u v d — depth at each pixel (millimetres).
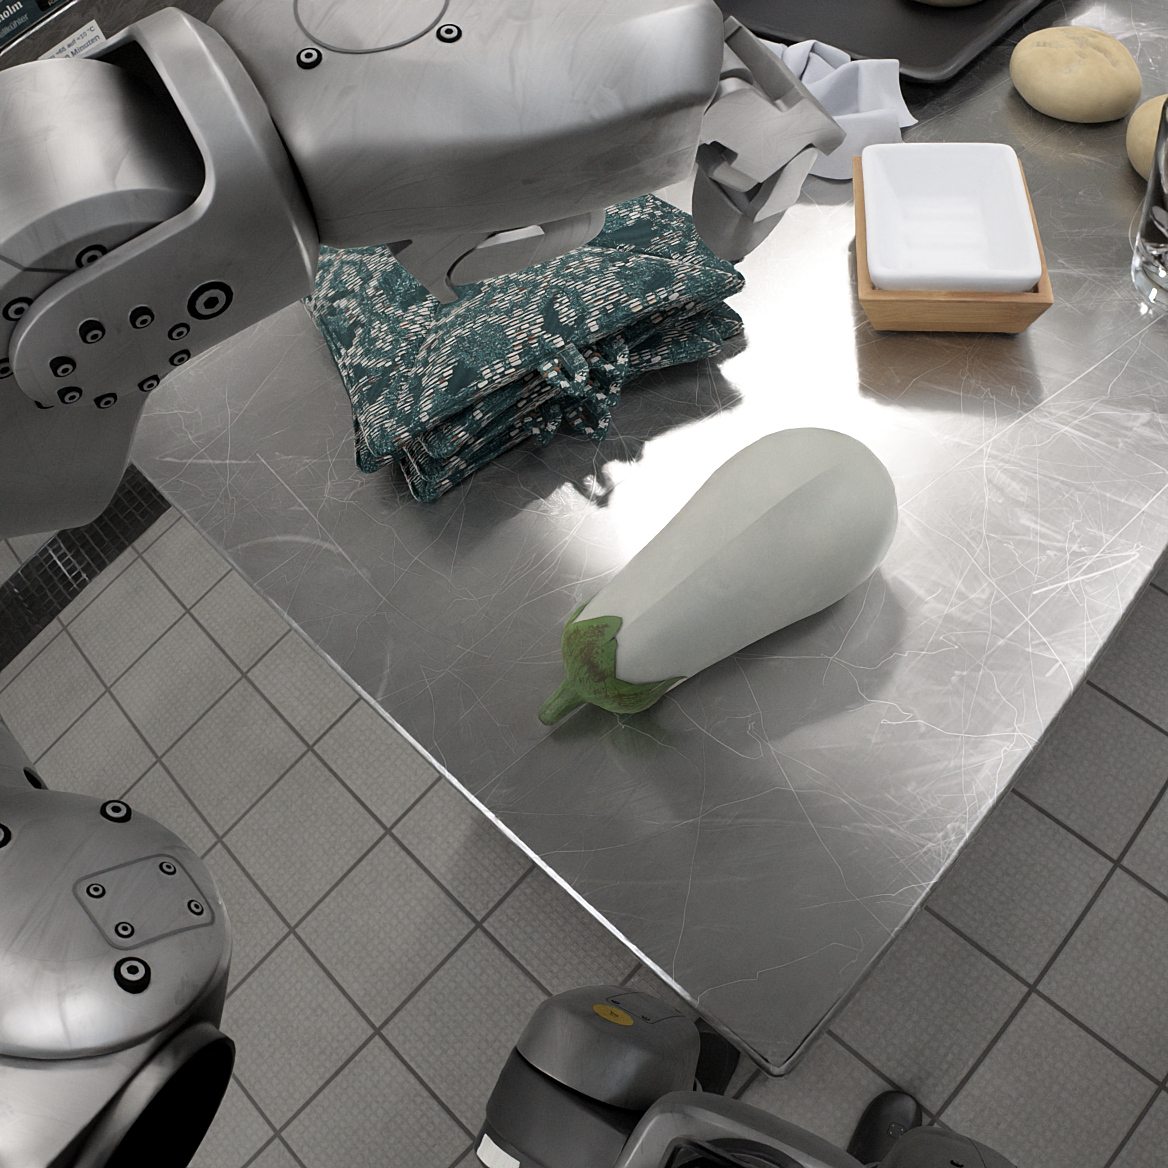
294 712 1481
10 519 172
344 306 490
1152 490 410
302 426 540
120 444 182
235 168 139
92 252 135
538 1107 483
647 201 498
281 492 517
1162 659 1239
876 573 419
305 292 169
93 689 1589
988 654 389
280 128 145
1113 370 448
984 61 603
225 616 1608
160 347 154
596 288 461
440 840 1326
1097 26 608
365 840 1348
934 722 379
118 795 1468
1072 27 548
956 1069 1043
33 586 1771
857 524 363
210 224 142
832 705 392
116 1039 143
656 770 393
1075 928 1093
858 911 348
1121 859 1121
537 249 239
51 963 145
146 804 1449
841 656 402
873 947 340
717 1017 339
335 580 478
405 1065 1174
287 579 484
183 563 1692
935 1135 528
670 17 152
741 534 363
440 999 1211
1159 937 1062
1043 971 1077
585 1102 477
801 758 383
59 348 141
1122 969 1055
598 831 385
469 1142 1110
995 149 479
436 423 446
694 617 367
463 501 486
